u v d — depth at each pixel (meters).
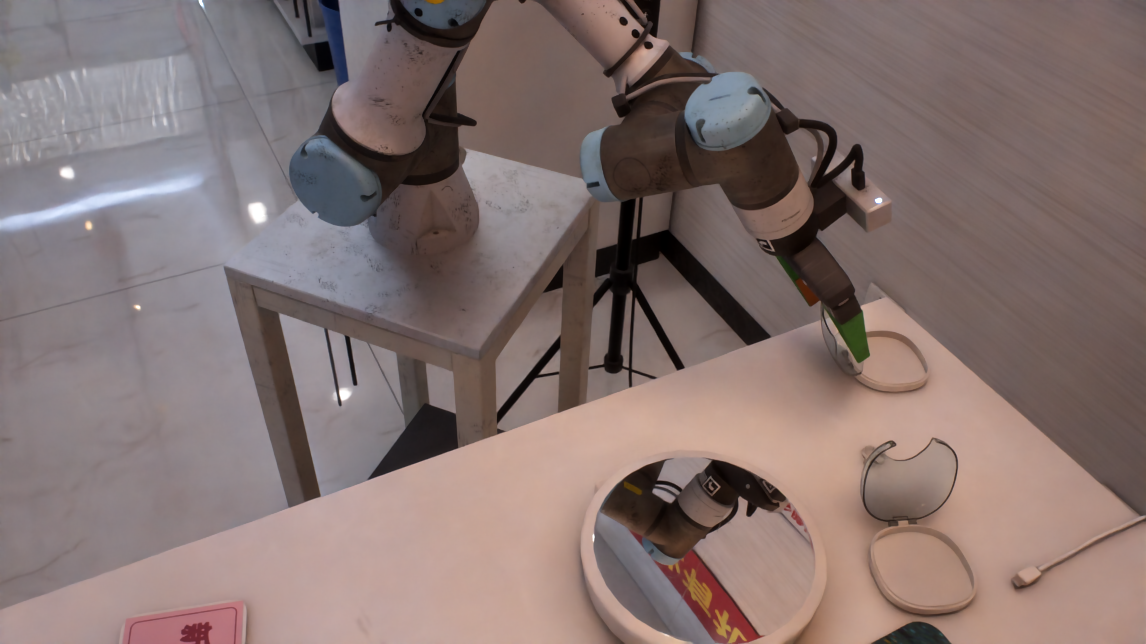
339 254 1.034
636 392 0.935
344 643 0.721
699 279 2.203
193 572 0.763
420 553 0.785
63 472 1.761
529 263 1.034
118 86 2.888
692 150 0.716
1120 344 1.238
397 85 0.788
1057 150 1.243
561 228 1.085
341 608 0.743
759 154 0.703
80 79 2.915
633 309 1.658
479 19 0.749
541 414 1.916
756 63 1.779
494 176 1.163
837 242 1.712
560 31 1.778
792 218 0.759
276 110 2.808
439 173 1.001
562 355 1.330
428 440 1.437
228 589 0.752
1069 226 1.259
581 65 1.849
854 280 1.699
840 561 0.793
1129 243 1.186
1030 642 0.741
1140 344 1.212
